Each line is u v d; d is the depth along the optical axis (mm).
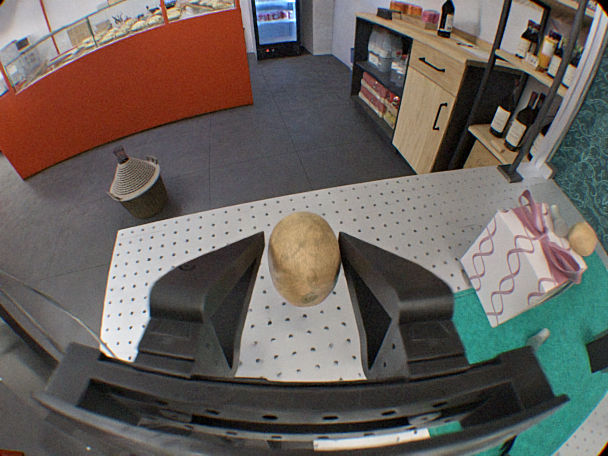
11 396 686
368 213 477
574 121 416
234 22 1598
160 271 413
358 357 326
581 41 481
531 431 215
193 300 71
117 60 1513
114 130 1968
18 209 1590
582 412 200
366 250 110
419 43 1042
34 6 1520
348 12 2359
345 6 2365
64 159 1953
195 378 61
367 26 1572
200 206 1470
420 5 1350
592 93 329
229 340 100
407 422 66
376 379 61
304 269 119
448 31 1004
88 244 1324
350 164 1653
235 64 1882
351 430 66
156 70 1708
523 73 852
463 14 1054
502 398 53
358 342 339
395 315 72
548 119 827
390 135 1661
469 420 65
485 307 342
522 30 750
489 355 302
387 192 509
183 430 148
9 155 1594
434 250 423
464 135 1100
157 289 72
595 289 331
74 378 50
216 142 1866
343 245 134
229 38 1692
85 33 2229
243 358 329
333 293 395
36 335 941
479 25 989
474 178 536
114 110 1827
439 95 1055
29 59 1929
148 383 55
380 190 513
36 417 666
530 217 292
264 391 56
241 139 1870
